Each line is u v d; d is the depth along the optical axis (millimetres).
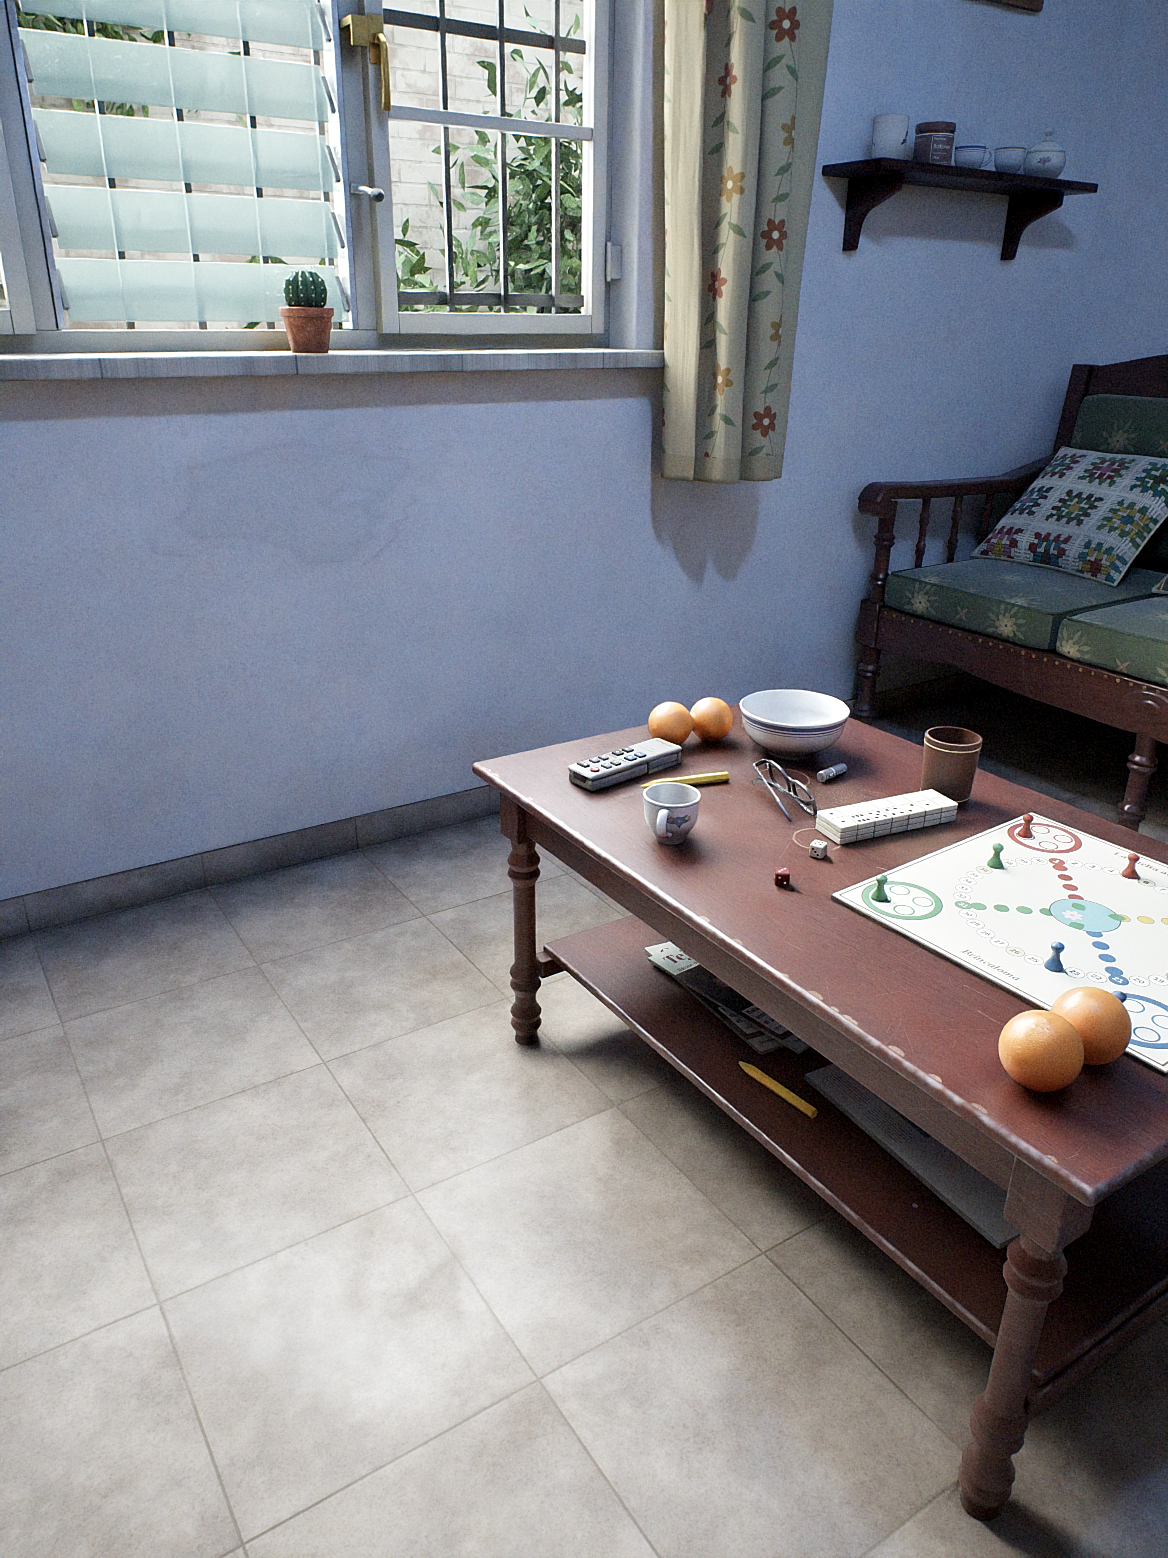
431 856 2182
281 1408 1078
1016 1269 871
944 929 1078
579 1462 1030
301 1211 1316
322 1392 1095
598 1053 1605
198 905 1992
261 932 1908
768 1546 961
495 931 1919
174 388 1746
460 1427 1062
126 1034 1635
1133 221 2719
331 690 2071
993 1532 973
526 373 2073
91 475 1723
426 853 2194
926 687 3041
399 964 1819
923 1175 1163
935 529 2856
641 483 2301
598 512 2266
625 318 2187
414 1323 1171
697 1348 1147
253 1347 1142
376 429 1950
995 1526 978
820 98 1984
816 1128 1242
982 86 2448
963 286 2621
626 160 2084
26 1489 1000
